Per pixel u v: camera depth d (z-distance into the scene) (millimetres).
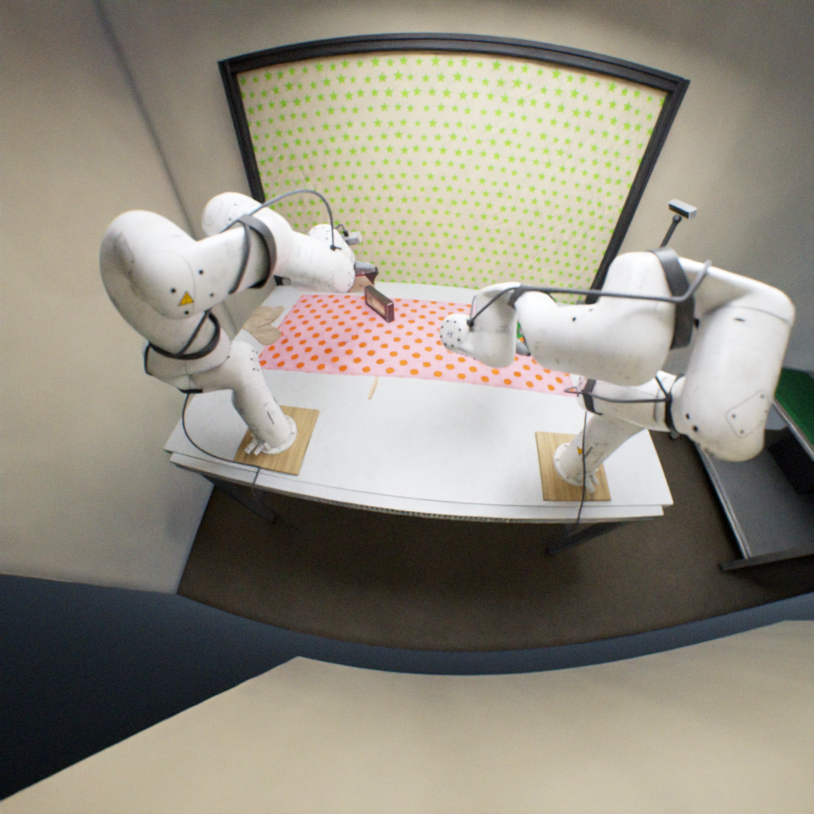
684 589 1052
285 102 659
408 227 1032
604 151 678
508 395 837
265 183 890
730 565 1030
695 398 196
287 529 1323
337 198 948
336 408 796
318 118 707
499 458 706
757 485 1168
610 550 1239
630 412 351
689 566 1124
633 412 348
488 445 730
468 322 483
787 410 853
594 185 776
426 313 1088
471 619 1077
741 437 161
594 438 533
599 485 636
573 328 269
